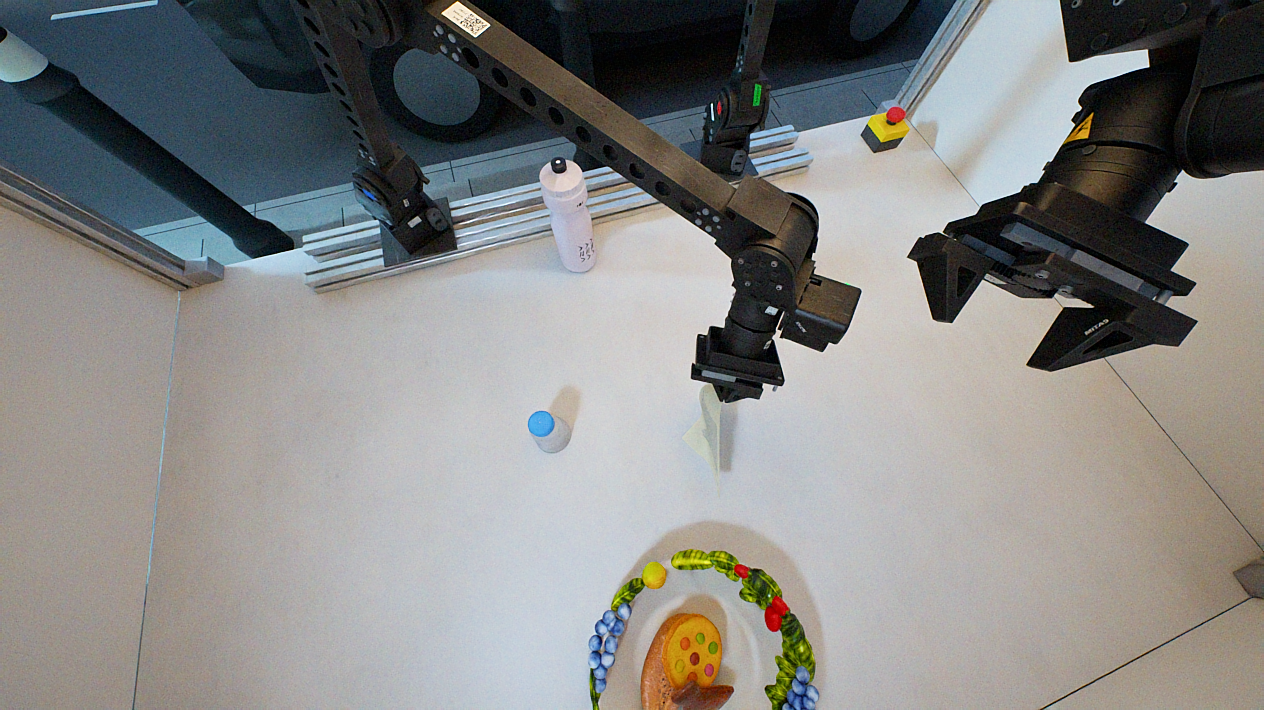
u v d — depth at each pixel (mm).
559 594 601
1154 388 724
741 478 674
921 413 727
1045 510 669
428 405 705
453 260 822
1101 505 675
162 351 711
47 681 471
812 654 511
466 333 760
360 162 606
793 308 370
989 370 764
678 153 338
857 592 614
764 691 535
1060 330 260
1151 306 221
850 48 2497
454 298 789
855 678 573
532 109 339
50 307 577
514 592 600
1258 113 180
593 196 894
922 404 734
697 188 334
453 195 1931
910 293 825
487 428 693
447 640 575
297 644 568
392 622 582
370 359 735
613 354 753
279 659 561
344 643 570
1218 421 660
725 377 465
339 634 574
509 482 660
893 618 602
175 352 729
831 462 688
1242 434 639
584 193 640
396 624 581
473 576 607
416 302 783
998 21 786
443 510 641
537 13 1793
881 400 734
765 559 628
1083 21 228
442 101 1998
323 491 646
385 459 668
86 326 613
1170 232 650
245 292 780
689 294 808
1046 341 266
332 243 782
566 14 1308
